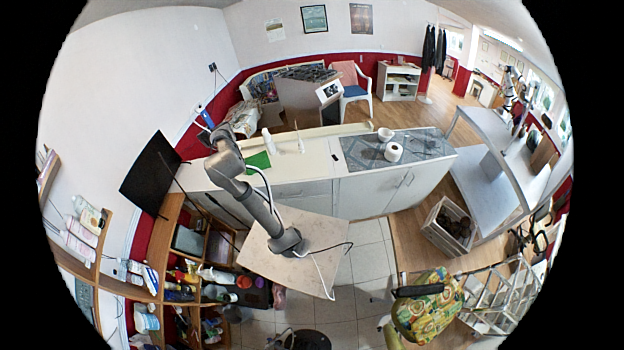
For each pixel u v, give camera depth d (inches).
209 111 60.51
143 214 23.63
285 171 31.75
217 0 41.17
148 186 24.58
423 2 47.51
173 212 28.17
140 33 16.09
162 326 8.39
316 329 27.99
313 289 17.28
